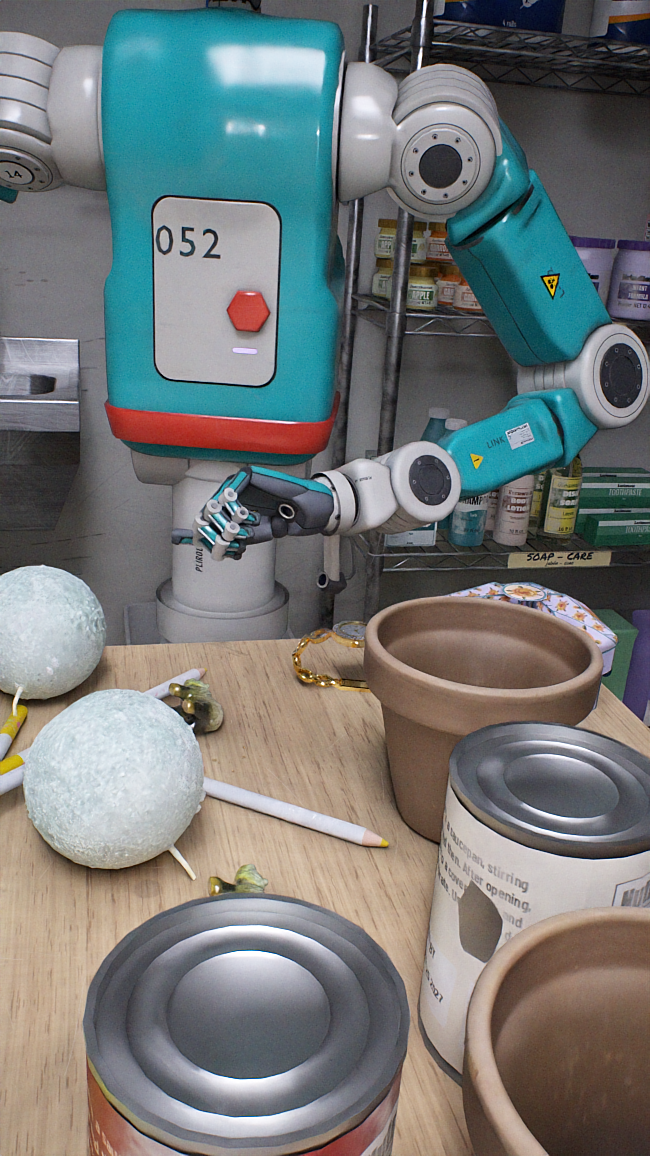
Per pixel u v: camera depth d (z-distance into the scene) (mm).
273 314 687
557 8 1473
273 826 475
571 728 358
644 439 2035
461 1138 321
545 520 1725
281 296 684
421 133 636
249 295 677
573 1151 289
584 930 281
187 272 679
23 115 648
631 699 2061
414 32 1346
